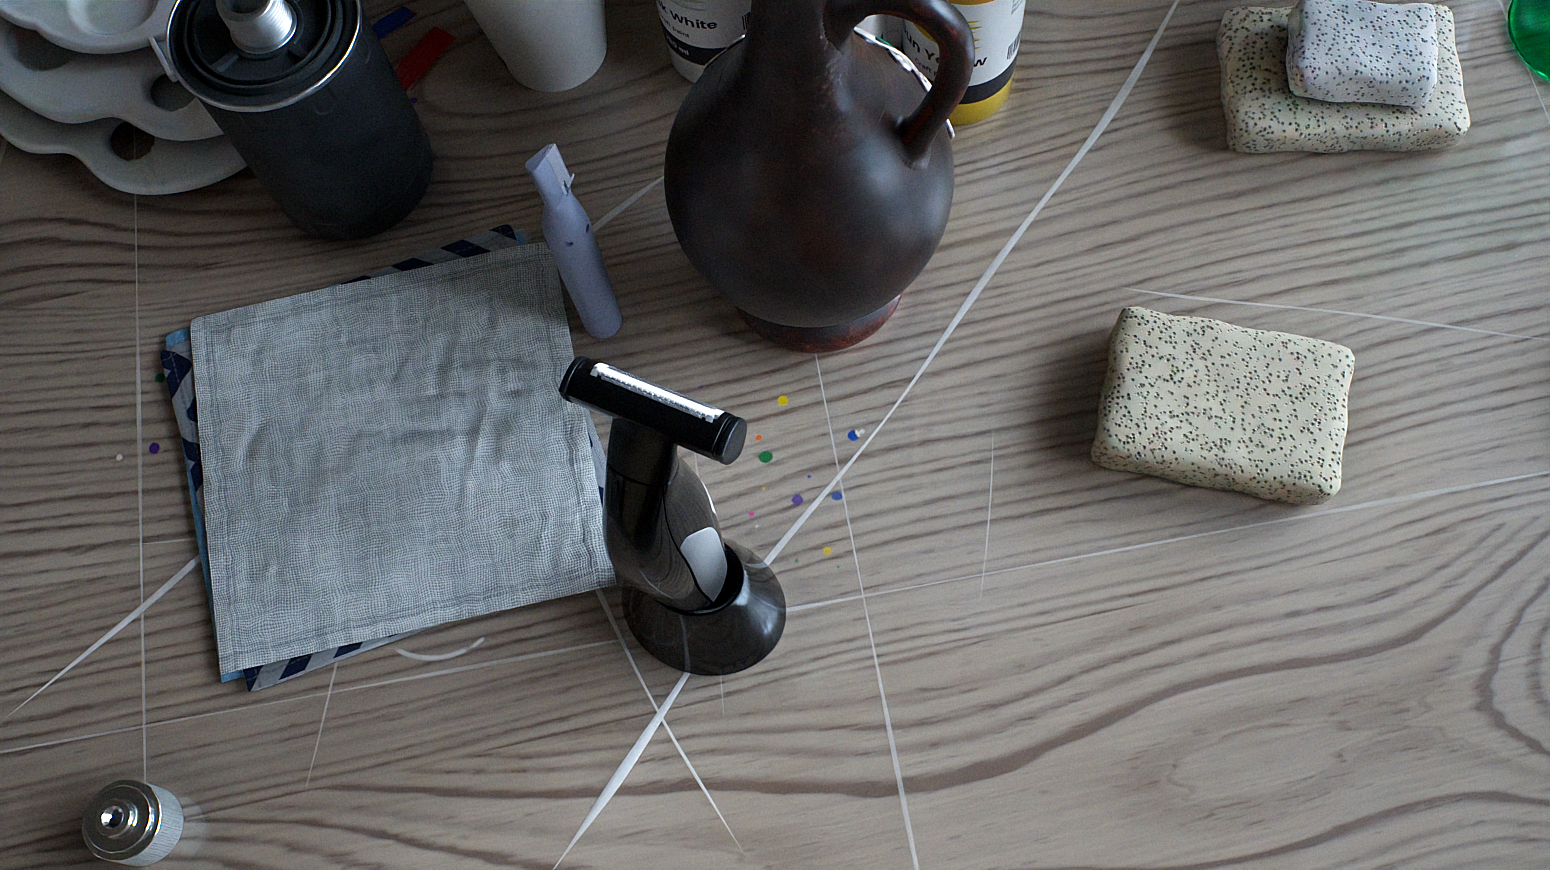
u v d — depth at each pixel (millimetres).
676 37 691
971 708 609
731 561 598
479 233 696
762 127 528
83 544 655
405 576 637
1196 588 622
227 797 612
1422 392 647
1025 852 588
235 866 602
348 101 609
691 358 671
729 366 669
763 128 528
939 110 522
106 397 679
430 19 744
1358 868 580
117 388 681
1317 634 613
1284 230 678
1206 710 604
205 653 634
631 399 448
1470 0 716
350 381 670
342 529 645
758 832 596
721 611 579
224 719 624
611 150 711
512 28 667
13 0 727
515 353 671
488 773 610
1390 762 593
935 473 646
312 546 643
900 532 637
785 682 617
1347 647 610
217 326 684
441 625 633
